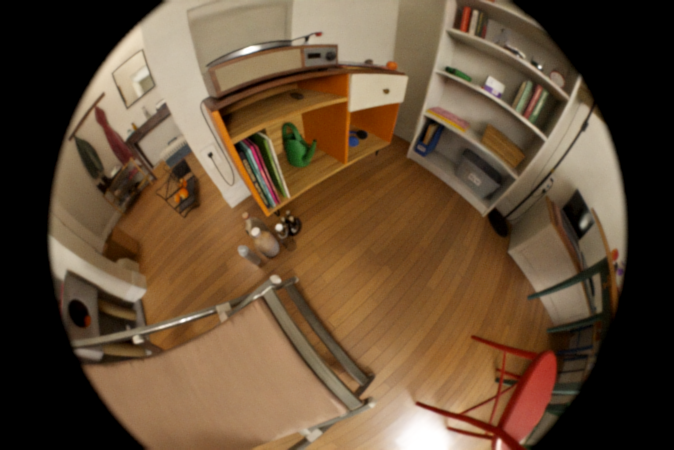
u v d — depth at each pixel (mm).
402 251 789
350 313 650
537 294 486
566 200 326
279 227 620
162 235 830
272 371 319
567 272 292
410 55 670
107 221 747
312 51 283
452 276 713
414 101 986
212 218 895
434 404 389
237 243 809
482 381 391
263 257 773
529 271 619
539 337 390
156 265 705
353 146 920
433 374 479
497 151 595
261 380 302
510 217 866
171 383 168
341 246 804
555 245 377
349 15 354
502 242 801
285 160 874
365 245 807
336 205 927
